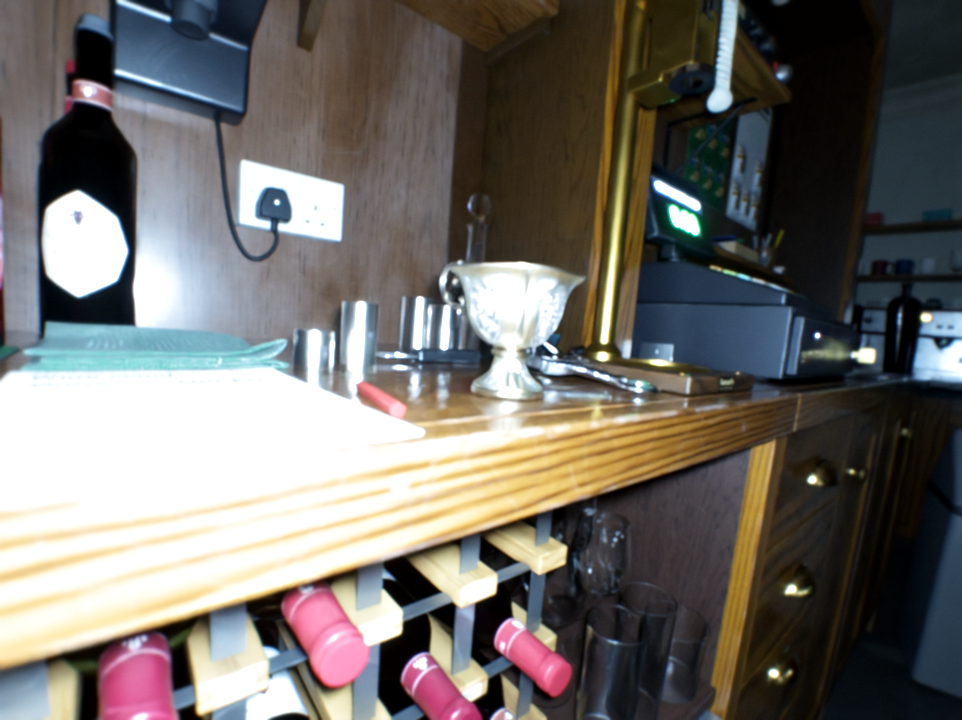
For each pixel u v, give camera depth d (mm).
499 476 206
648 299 793
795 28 1600
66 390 213
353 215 738
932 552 1427
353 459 159
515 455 211
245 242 642
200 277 613
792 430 495
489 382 303
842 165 1660
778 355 621
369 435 180
